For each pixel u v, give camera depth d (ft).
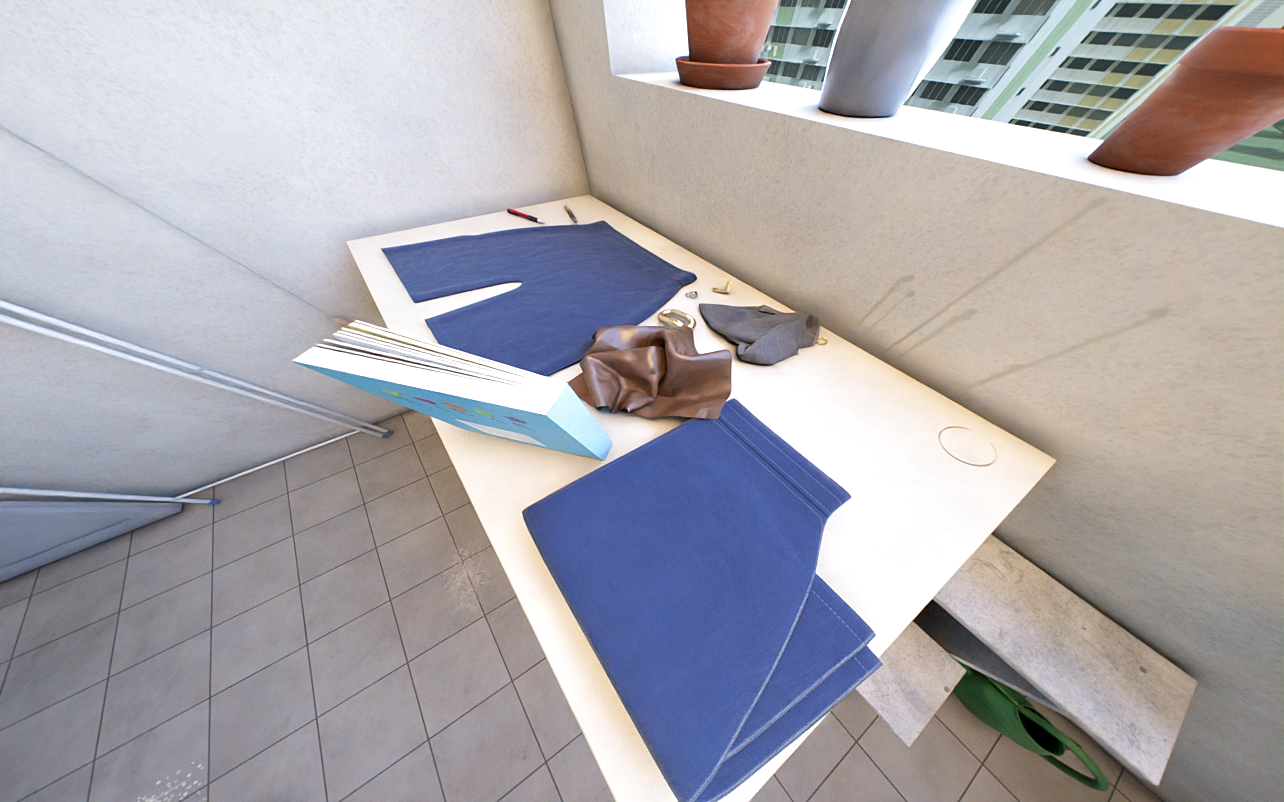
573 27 1.639
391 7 1.435
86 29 1.151
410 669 2.350
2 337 1.668
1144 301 0.789
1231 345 0.733
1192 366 0.797
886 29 0.908
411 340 0.651
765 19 1.256
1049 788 2.053
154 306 1.870
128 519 2.780
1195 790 1.748
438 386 0.576
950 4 0.855
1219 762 1.507
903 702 1.765
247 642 2.427
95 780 1.992
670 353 1.077
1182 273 0.721
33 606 2.539
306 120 1.580
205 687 2.267
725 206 1.631
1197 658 1.265
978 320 1.091
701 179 1.638
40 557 2.619
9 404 1.906
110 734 2.115
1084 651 1.347
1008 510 1.015
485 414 0.696
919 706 1.756
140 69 1.262
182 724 2.151
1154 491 1.022
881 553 0.927
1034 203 0.823
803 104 1.257
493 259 1.889
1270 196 0.708
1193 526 1.003
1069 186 0.764
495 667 2.367
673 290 1.701
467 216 2.330
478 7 1.559
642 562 0.786
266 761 2.056
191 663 2.345
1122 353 0.877
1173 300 0.755
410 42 1.543
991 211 0.894
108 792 1.964
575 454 1.090
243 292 2.030
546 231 2.124
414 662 2.375
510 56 1.756
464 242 2.011
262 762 2.053
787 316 1.501
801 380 1.348
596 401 1.051
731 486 0.915
